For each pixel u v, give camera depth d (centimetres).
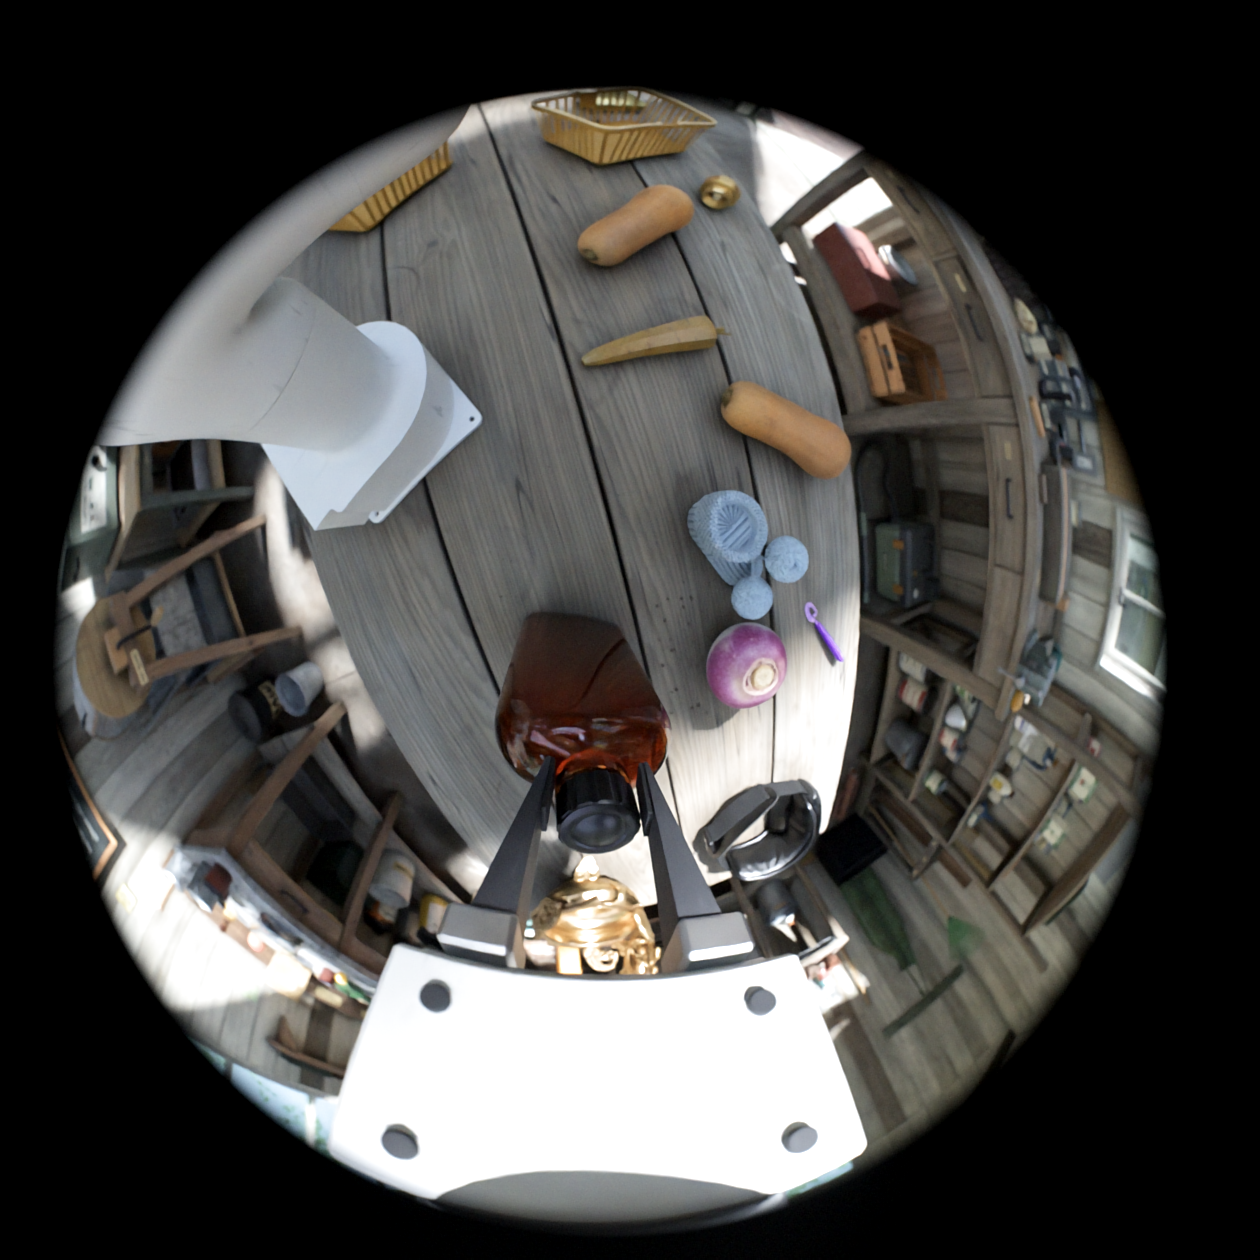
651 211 11.7
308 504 16.2
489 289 17.2
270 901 44.0
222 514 71.0
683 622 32.1
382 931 115.1
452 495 24.6
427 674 30.1
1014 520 39.7
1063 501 22.3
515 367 21.1
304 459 14.8
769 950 125.6
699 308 20.2
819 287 59.3
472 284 16.6
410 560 26.0
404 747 32.7
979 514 79.1
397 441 16.2
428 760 33.7
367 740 121.9
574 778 12.4
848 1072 60.5
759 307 20.2
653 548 29.0
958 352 46.8
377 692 29.9
